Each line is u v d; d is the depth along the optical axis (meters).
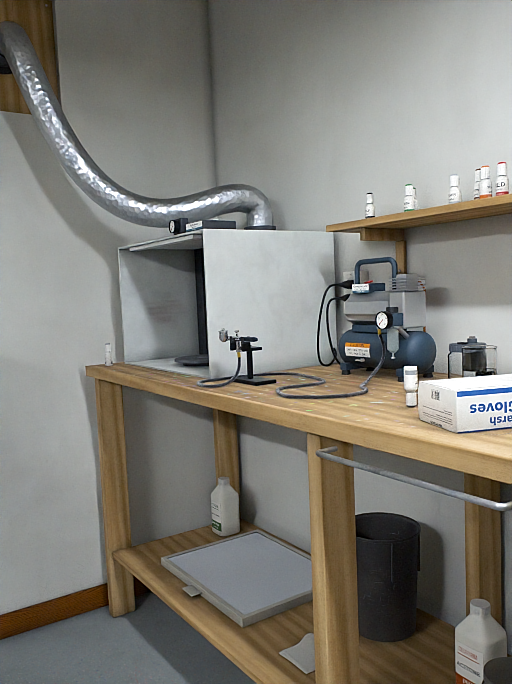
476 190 1.374
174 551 2.191
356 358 1.638
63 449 2.209
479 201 1.298
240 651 1.561
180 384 1.611
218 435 2.436
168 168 2.385
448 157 1.570
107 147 2.249
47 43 2.146
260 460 2.394
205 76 2.455
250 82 2.250
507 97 1.423
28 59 1.869
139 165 2.319
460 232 1.558
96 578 2.299
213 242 1.672
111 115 2.252
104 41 2.225
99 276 2.254
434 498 1.696
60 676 1.892
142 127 2.319
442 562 1.691
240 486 2.532
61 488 2.212
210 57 2.460
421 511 1.738
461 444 0.888
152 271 2.220
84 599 2.267
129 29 2.275
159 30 2.339
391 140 1.721
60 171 2.160
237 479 2.491
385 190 1.754
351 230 1.687
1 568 2.111
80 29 2.176
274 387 1.493
